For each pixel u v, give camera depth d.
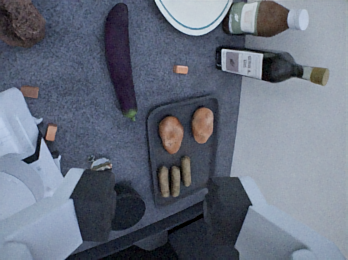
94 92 0.386
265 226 0.051
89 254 0.504
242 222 0.059
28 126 0.254
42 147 0.277
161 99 0.469
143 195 0.544
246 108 0.600
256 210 0.054
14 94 0.237
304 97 0.437
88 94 0.382
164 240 0.558
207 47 0.482
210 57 0.497
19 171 0.189
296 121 0.469
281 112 0.501
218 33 0.484
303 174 0.477
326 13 0.344
